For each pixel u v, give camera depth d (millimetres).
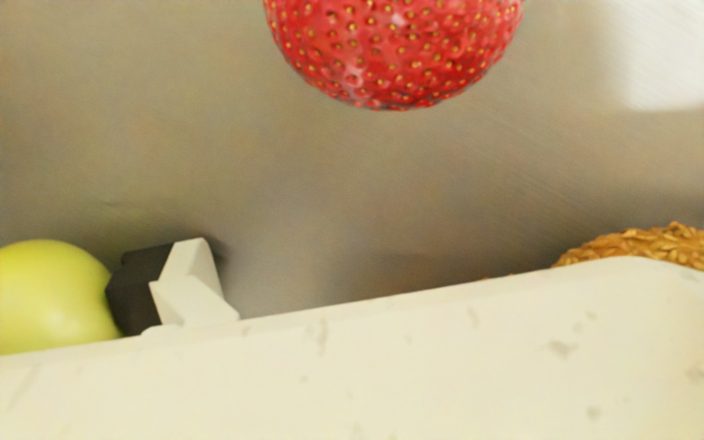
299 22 102
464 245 145
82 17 139
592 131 138
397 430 70
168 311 120
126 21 138
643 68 134
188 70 140
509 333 80
